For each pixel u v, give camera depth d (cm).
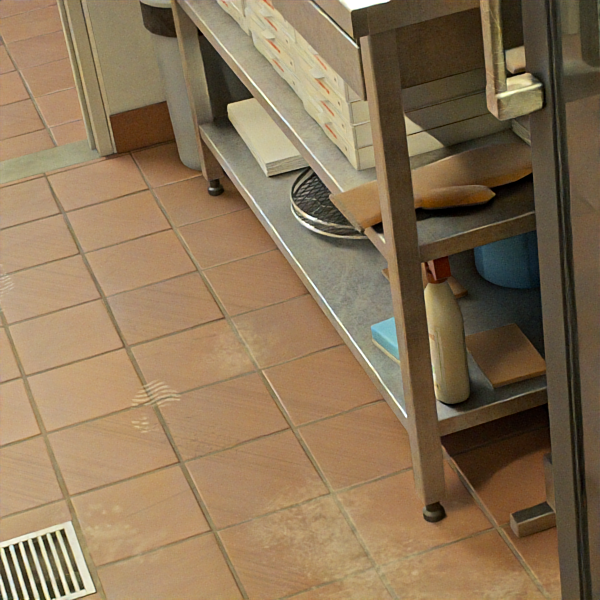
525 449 280.3
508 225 246.6
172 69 369.9
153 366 317.3
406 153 232.6
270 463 286.6
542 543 259.9
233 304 332.4
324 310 296.0
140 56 387.7
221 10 331.0
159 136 397.9
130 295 340.6
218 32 321.6
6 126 418.9
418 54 230.9
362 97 231.7
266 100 293.0
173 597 260.7
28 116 422.3
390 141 230.8
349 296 294.6
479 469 277.5
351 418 294.5
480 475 276.1
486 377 267.4
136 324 330.7
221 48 316.9
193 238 357.4
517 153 257.8
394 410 267.9
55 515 282.4
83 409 308.1
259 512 275.7
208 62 366.5
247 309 330.0
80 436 301.0
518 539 261.5
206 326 326.8
